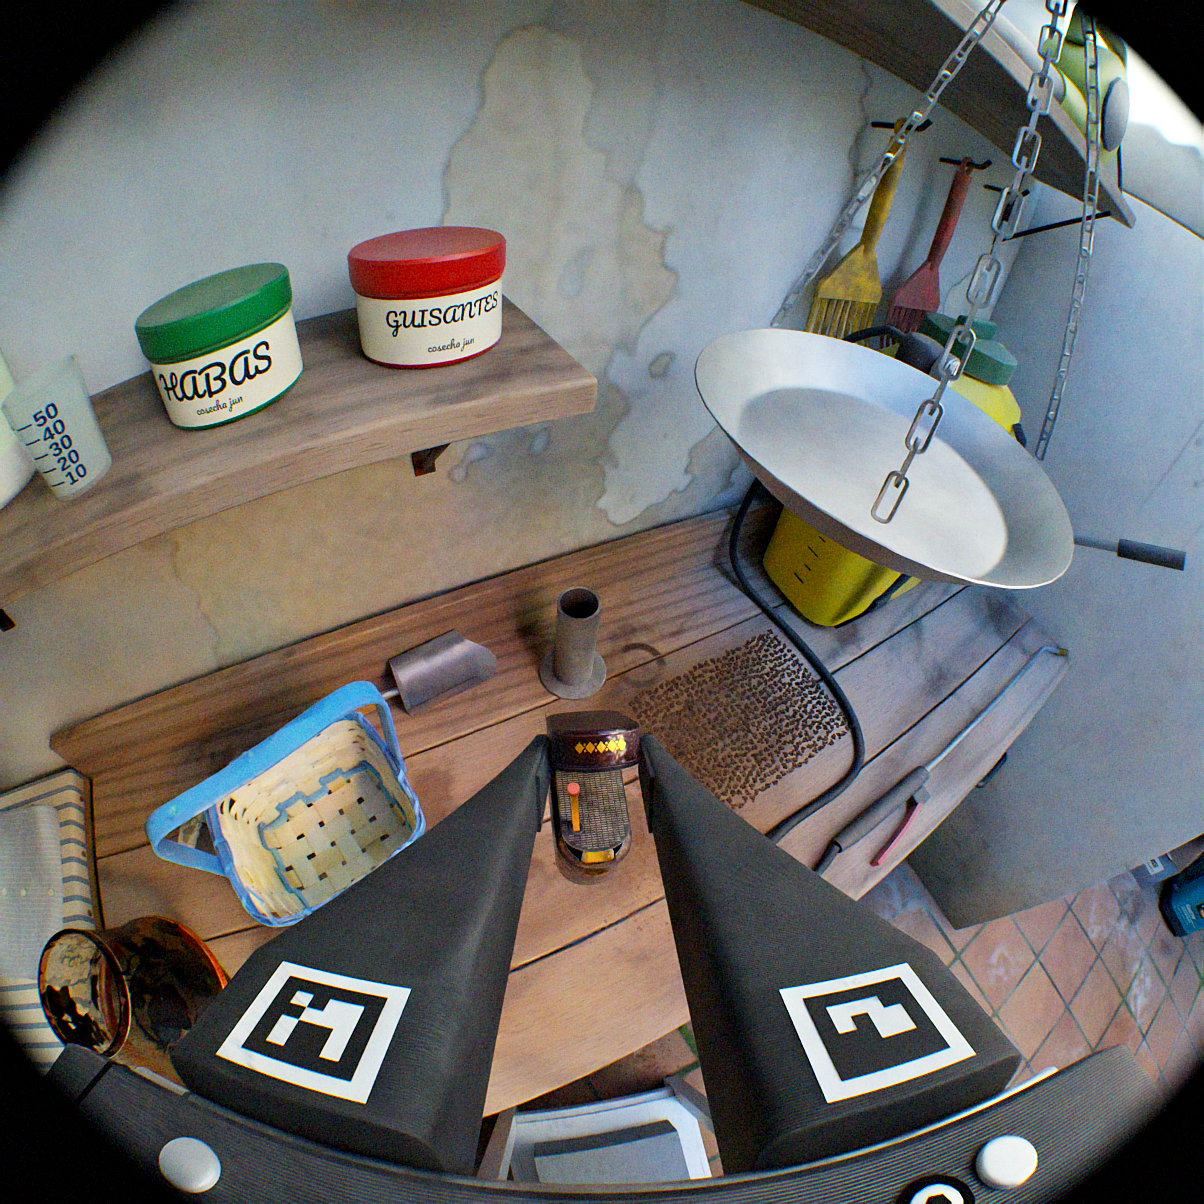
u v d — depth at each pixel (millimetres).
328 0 137
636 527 679
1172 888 1096
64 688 356
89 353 212
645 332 463
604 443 544
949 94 293
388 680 582
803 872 78
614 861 168
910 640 719
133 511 169
